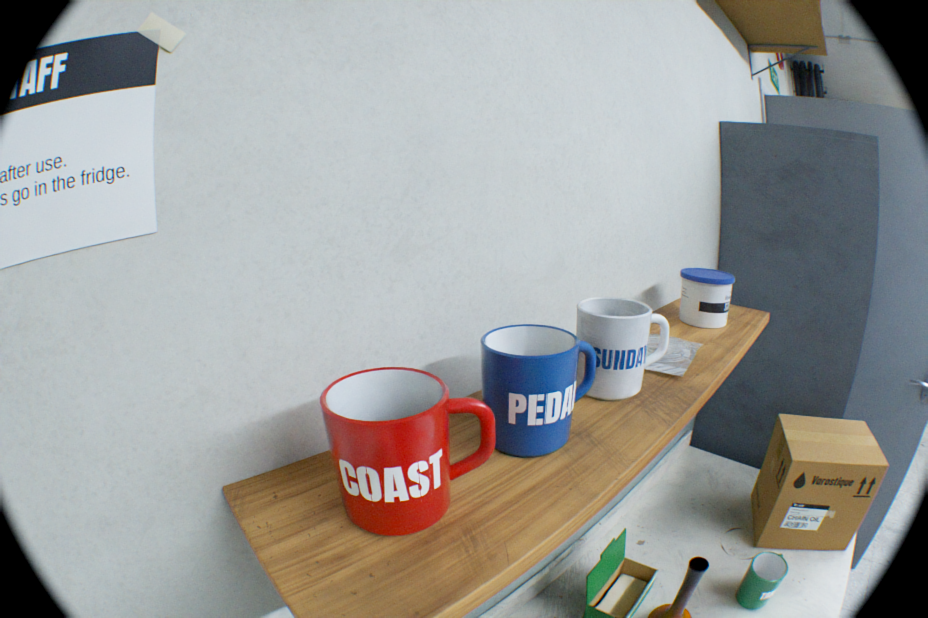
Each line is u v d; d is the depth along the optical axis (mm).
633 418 405
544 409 339
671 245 783
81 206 203
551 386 334
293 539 257
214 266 282
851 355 762
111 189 216
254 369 317
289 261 321
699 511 851
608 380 436
